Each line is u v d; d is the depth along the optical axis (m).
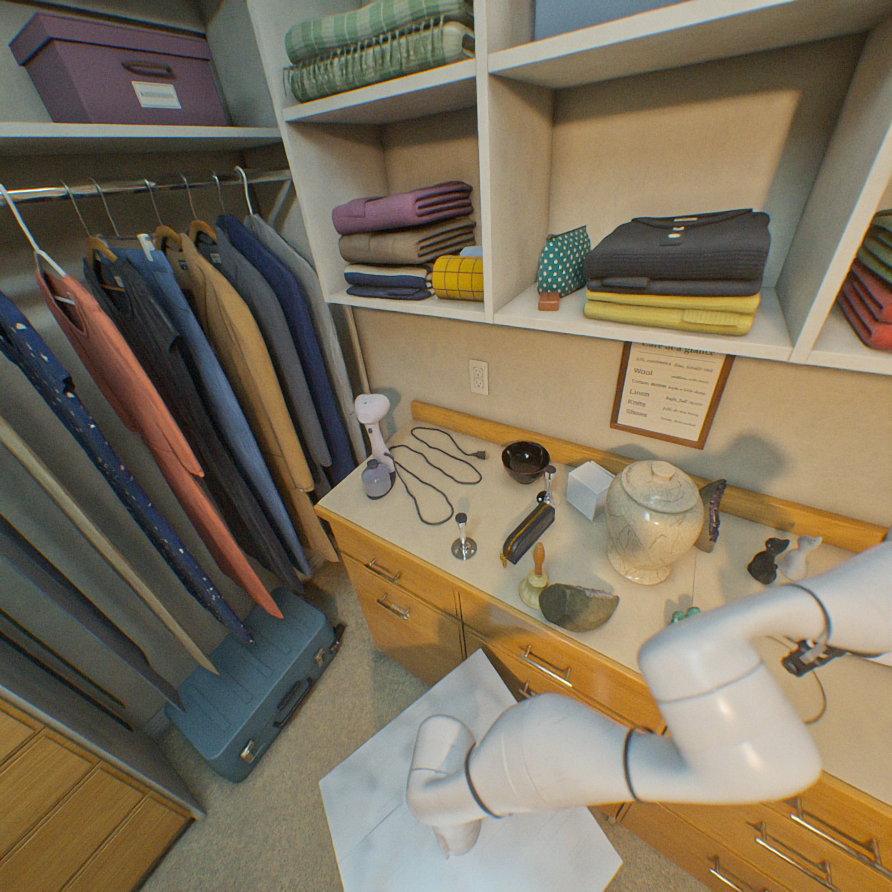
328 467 1.385
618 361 0.965
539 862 0.645
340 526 1.090
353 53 0.645
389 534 1.019
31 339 0.642
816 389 0.774
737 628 0.291
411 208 0.757
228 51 1.101
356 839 0.686
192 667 1.543
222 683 1.390
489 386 1.234
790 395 0.803
